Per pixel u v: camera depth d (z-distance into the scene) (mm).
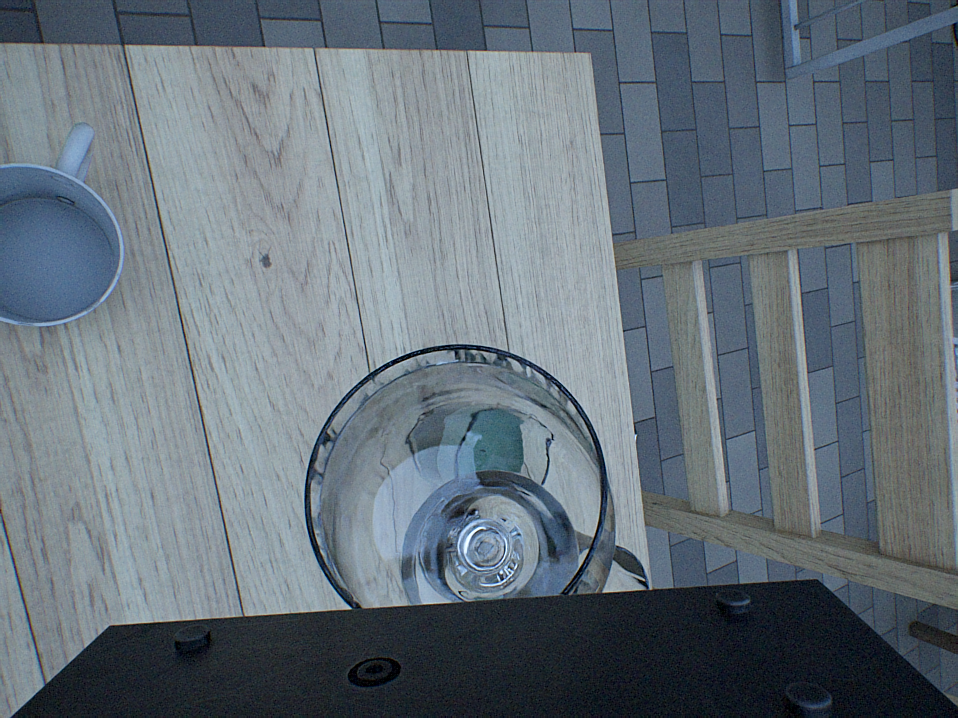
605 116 1516
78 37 1054
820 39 1818
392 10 1278
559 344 639
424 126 563
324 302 535
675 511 934
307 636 127
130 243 471
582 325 650
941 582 679
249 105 500
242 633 130
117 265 403
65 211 449
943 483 665
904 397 676
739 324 1752
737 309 1745
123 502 480
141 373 480
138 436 481
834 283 1912
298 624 132
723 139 1683
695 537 916
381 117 546
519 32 1403
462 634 124
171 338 487
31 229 441
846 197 1910
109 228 416
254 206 506
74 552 468
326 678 113
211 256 495
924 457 674
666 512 948
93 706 109
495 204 598
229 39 1153
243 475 516
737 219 1723
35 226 442
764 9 1717
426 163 566
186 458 497
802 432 771
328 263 534
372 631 127
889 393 687
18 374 447
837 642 114
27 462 452
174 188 481
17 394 447
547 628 124
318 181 526
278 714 104
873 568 731
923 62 2030
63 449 461
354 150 538
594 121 640
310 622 132
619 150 1540
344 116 532
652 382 1631
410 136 558
